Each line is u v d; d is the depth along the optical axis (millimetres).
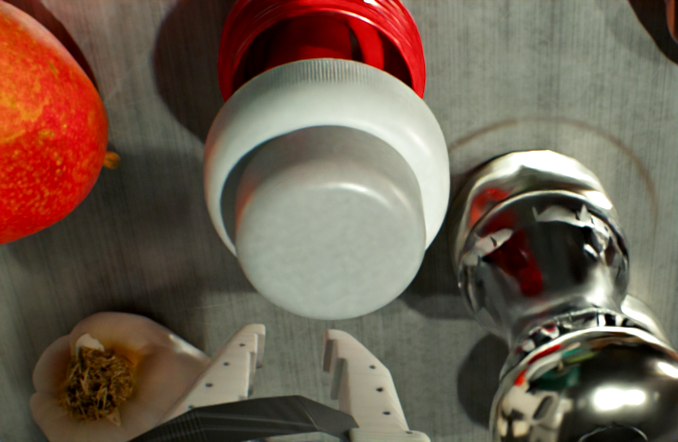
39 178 282
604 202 362
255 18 298
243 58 311
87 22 321
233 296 386
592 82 360
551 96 360
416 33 326
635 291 414
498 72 352
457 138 364
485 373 426
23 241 359
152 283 377
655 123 373
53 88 278
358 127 246
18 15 282
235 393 253
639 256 405
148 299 381
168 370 352
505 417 285
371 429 235
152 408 347
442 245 388
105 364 352
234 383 256
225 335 395
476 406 435
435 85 351
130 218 361
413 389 424
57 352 360
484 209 355
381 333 406
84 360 351
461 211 365
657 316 423
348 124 245
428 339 411
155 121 343
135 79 334
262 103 244
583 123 368
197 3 323
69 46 324
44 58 278
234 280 382
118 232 363
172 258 373
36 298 373
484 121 362
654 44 356
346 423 240
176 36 328
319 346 405
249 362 271
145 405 347
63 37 322
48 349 362
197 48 331
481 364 423
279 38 316
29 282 369
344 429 236
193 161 353
